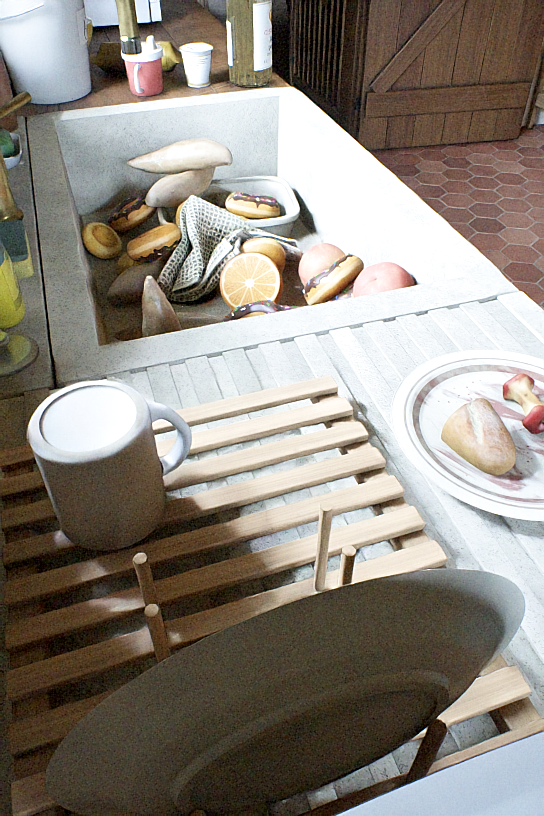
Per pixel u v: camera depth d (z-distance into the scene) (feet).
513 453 1.706
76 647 1.420
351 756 0.966
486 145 11.122
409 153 10.892
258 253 3.221
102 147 3.991
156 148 4.096
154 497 1.483
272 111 4.172
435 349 2.177
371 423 1.931
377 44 9.810
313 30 11.912
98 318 3.050
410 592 0.696
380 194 3.052
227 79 4.409
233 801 0.920
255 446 1.865
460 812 0.448
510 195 9.675
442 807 0.434
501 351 2.074
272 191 4.173
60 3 3.711
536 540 1.606
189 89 4.257
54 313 2.341
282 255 3.390
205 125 4.098
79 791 0.789
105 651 1.315
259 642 0.653
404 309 2.342
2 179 2.736
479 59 10.218
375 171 3.237
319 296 3.107
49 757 1.192
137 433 1.342
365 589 0.666
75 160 3.991
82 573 1.450
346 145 3.491
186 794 0.788
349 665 0.704
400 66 10.020
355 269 3.087
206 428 1.921
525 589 1.506
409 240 2.870
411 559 1.470
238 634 0.641
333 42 13.063
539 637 1.419
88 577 1.442
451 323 2.287
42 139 3.591
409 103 10.432
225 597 1.497
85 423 1.369
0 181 2.730
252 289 3.219
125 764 0.726
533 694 1.327
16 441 1.888
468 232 8.840
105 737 0.696
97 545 1.475
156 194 3.742
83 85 4.106
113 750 0.713
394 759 1.244
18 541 1.515
